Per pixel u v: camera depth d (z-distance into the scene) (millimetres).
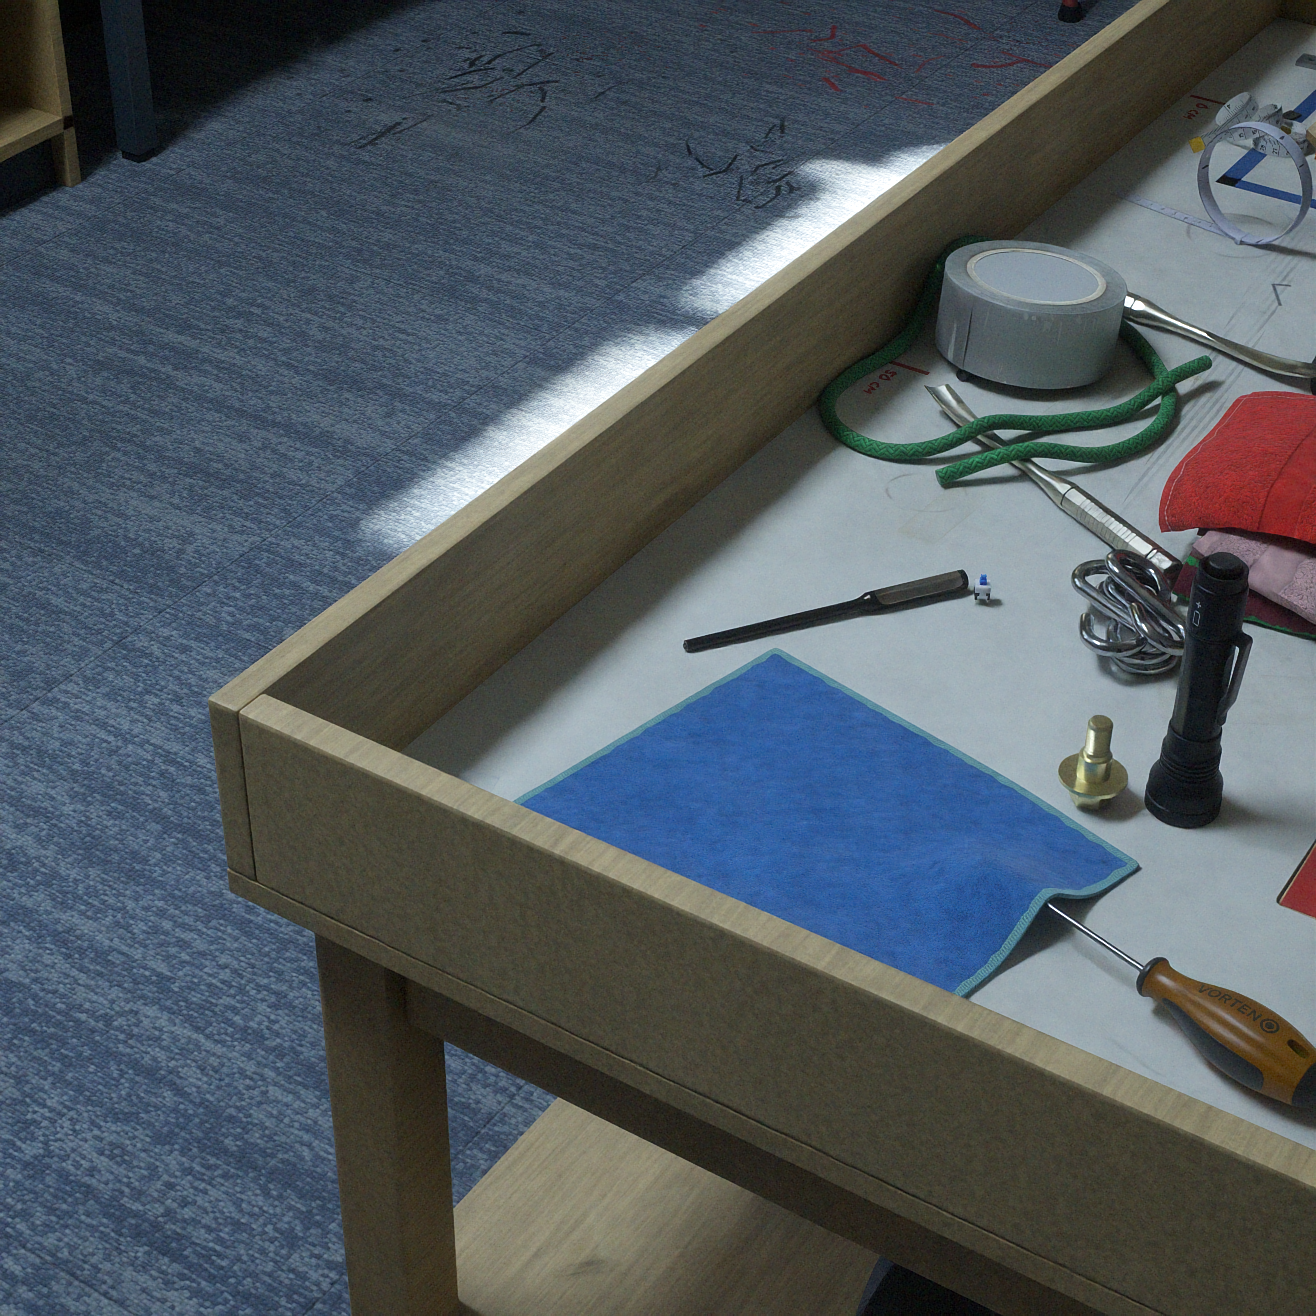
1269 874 1152
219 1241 1629
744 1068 1015
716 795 1190
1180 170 1779
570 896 1022
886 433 1472
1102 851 1160
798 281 1426
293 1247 1625
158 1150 1693
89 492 2374
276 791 1100
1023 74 3233
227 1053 1769
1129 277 1641
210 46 3273
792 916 1120
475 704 1250
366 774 1057
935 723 1243
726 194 2926
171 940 1864
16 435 2458
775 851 1157
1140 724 1244
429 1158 1277
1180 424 1486
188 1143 1698
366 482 2395
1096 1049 1058
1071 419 1472
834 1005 964
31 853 1943
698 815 1178
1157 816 1182
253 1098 1734
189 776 2024
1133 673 1276
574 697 1256
